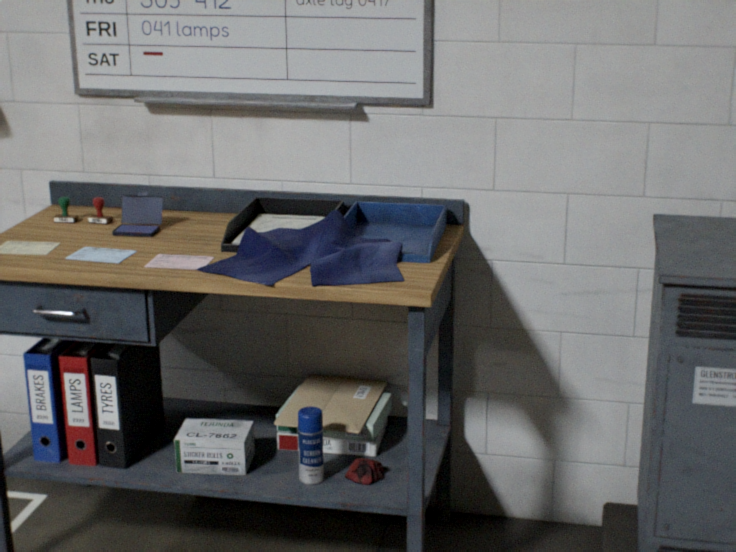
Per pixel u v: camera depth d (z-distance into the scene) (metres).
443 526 3.523
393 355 3.482
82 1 3.311
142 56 3.327
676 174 3.150
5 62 3.436
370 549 3.403
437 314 3.046
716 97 3.067
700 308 2.615
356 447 3.257
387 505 3.003
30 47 3.406
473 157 3.246
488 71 3.164
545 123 3.177
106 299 2.944
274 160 3.365
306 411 3.070
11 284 2.986
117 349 3.203
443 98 3.211
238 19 3.238
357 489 3.084
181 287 2.858
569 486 3.501
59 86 3.426
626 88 3.105
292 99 3.279
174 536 3.476
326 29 3.198
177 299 3.102
